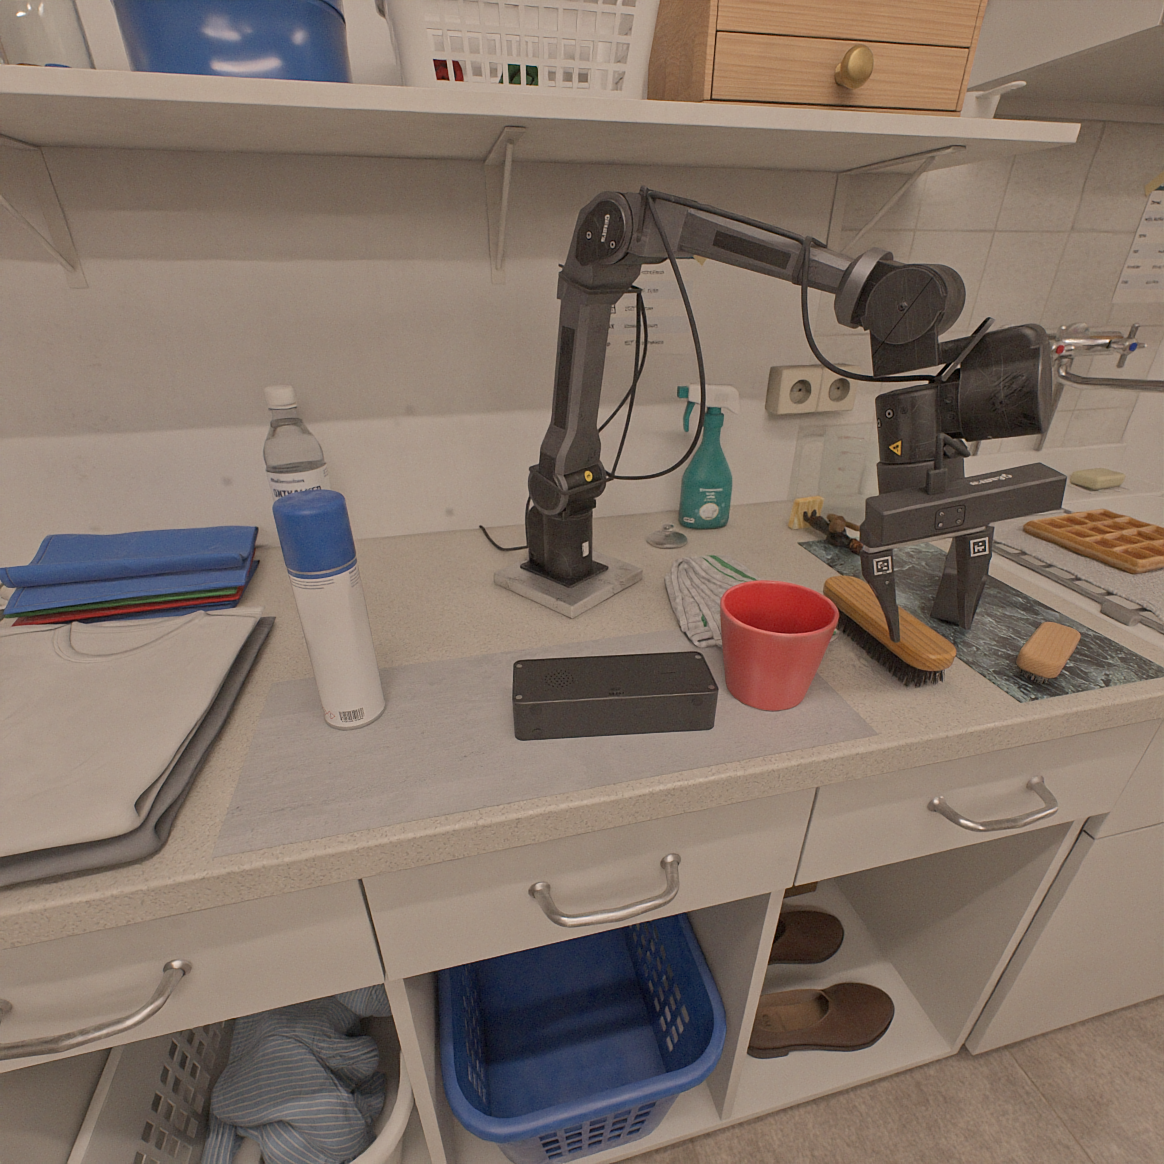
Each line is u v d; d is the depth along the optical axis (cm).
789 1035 99.9
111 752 48.1
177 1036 90.8
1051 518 93.1
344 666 52.9
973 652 66.6
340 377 85.5
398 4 53.6
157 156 70.5
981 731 56.3
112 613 72.0
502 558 89.3
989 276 101.3
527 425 94.7
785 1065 101.1
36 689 56.3
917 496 43.4
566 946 118.5
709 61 59.6
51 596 70.5
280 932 50.5
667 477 104.3
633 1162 97.7
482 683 62.2
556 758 52.6
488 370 89.6
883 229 93.8
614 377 94.4
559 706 53.0
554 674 56.5
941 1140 100.0
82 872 42.9
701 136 64.2
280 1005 54.6
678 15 64.8
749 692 57.5
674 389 97.5
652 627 71.9
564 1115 73.4
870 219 92.6
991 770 64.0
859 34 61.0
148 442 83.6
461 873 52.3
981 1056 110.6
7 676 57.8
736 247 50.3
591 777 50.6
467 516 99.1
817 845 62.8
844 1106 104.1
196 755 50.7
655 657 58.8
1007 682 61.8
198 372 81.2
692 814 55.9
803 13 59.3
